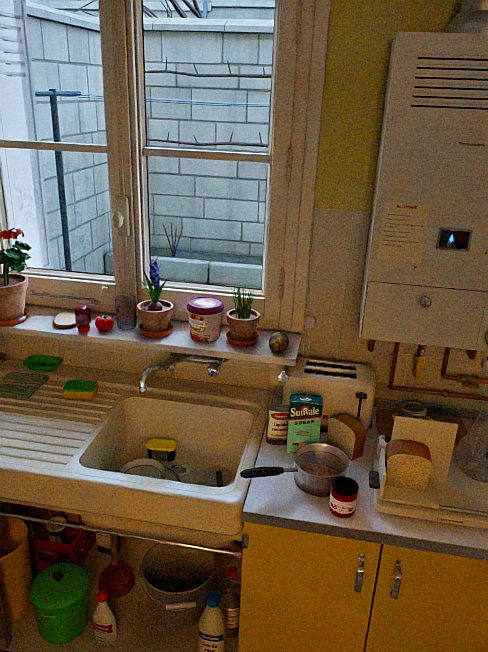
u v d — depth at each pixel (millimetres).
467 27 1268
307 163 1613
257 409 1824
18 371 1986
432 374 1802
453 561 1352
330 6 1464
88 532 2286
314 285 1763
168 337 1762
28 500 1510
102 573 2061
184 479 1763
